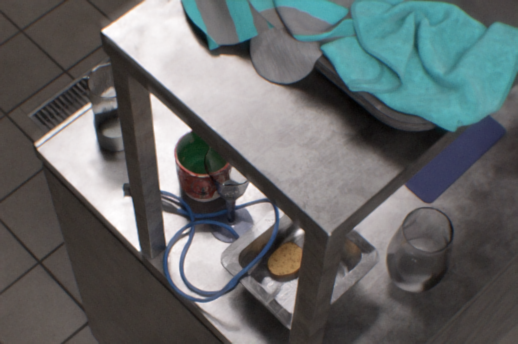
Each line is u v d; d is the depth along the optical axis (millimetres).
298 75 1040
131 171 1324
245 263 1490
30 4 2895
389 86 1022
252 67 1059
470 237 1536
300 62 1030
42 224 2571
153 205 1396
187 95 1043
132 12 1093
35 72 2784
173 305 1573
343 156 1011
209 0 1079
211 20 1079
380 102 1021
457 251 1526
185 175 1498
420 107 992
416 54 1048
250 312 1482
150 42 1075
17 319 2455
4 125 2706
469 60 1010
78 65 2793
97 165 1593
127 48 1071
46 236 2556
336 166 1006
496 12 1078
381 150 1014
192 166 1572
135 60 1064
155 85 1060
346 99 1042
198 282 1503
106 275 1792
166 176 1583
